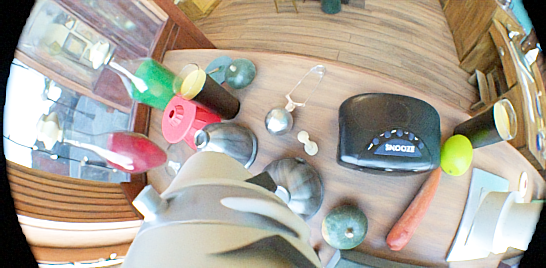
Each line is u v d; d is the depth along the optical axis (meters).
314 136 0.281
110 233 0.159
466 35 0.680
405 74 1.106
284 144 0.293
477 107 0.712
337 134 0.269
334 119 0.277
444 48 0.994
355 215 0.190
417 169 0.166
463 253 0.105
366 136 0.197
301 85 0.313
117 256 0.143
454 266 0.108
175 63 0.489
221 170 0.077
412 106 0.184
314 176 0.241
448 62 0.960
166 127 0.291
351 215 0.191
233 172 0.083
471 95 0.808
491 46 0.388
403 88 0.249
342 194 0.242
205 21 2.239
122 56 1.288
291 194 0.202
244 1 2.063
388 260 0.178
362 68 1.242
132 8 0.477
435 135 0.164
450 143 0.162
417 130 0.173
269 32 1.665
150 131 0.438
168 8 0.547
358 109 0.210
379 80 0.267
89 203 0.157
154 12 0.487
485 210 0.098
